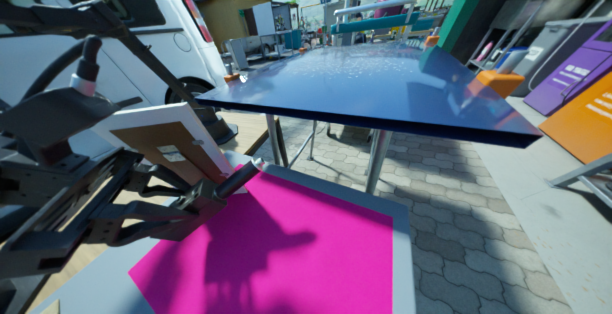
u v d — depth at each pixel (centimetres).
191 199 19.1
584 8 148.8
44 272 10.2
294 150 138.8
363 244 23.1
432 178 98.6
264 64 554.2
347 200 29.1
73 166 12.5
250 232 26.6
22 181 11.2
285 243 24.5
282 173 36.7
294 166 122.6
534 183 87.9
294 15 1180.6
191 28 140.3
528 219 74.2
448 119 14.3
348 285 19.7
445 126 16.0
